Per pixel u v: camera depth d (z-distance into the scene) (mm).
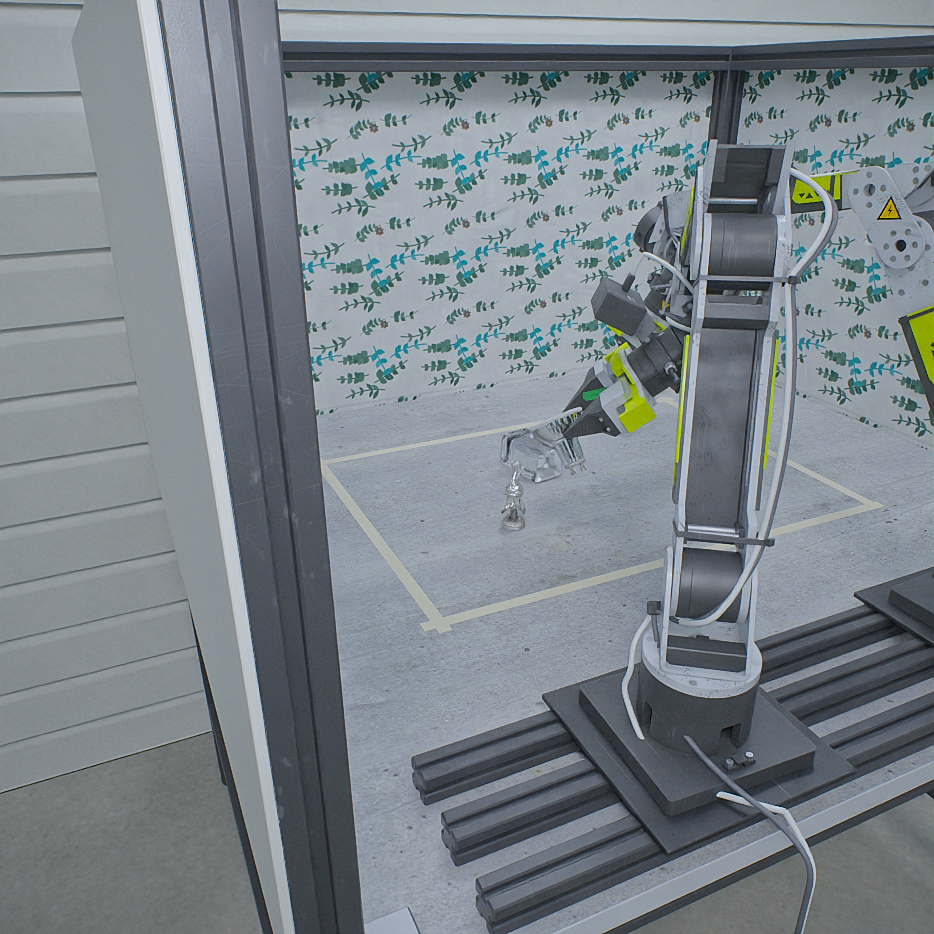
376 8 1359
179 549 894
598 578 980
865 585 963
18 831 1553
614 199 1544
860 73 1296
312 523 367
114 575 1558
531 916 575
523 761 702
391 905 593
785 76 1430
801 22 1707
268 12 282
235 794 1356
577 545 1050
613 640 872
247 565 361
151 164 328
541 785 654
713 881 638
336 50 1208
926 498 1160
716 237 604
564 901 585
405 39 1400
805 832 669
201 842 1528
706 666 637
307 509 363
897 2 1786
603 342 1662
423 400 1529
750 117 1520
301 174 1293
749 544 625
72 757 1675
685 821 614
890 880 1446
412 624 900
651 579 977
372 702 787
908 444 1331
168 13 270
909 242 785
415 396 1531
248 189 310
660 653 642
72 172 1271
